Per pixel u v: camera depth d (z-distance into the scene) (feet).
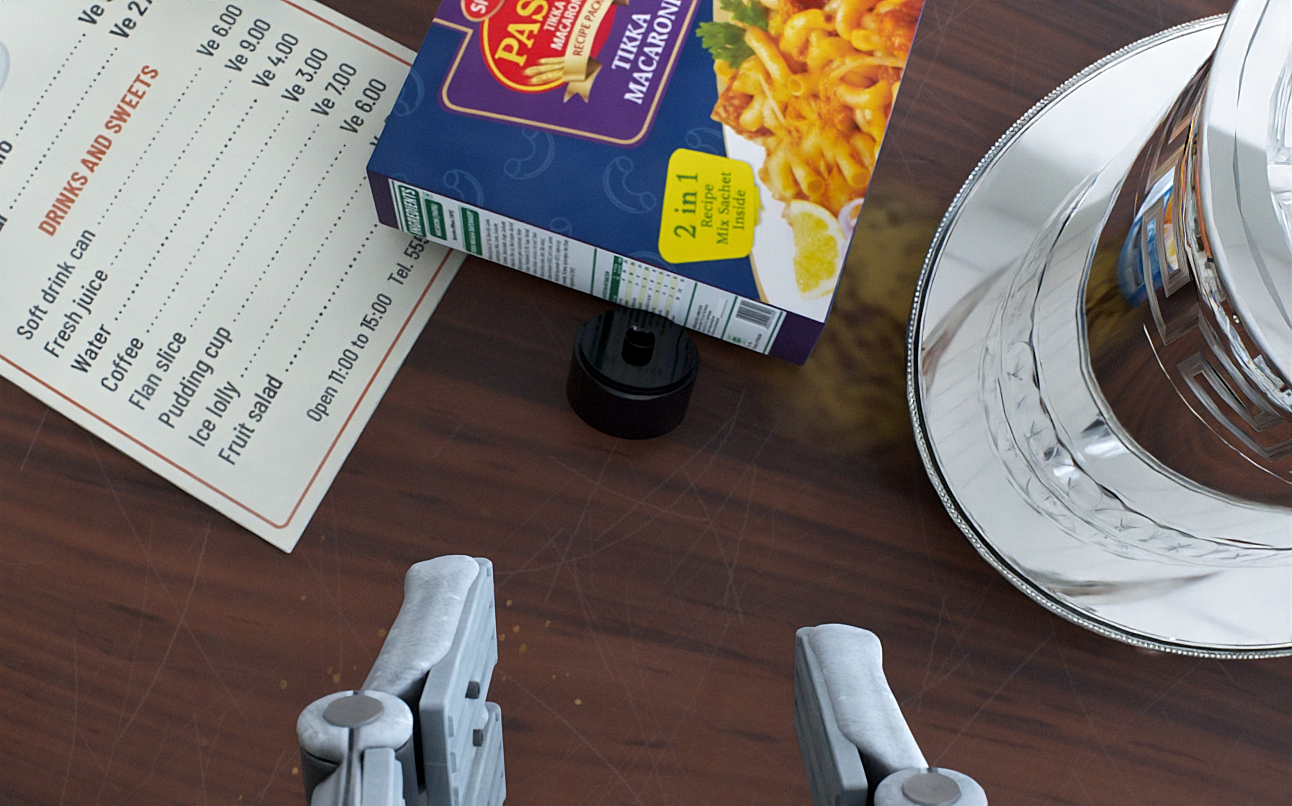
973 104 1.486
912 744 0.675
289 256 1.435
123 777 1.346
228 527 1.392
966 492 1.304
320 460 1.399
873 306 1.444
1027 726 1.373
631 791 1.355
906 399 1.334
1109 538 1.299
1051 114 1.372
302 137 1.458
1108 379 1.079
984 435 1.314
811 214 1.299
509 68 1.323
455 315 1.434
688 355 1.349
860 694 0.707
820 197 1.304
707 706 1.371
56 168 1.448
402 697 0.642
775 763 1.363
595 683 1.373
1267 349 0.811
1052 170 1.362
